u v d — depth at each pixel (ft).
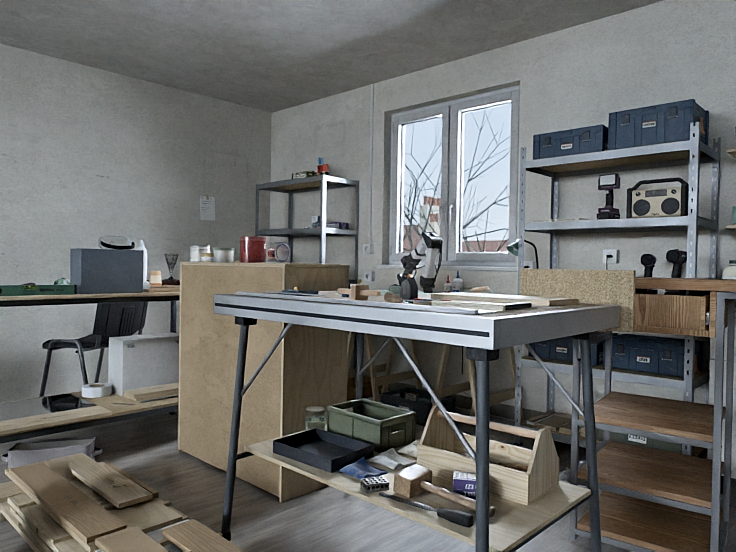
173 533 5.656
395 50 12.757
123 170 14.817
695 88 9.832
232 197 17.236
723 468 7.327
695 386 8.720
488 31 11.643
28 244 13.249
